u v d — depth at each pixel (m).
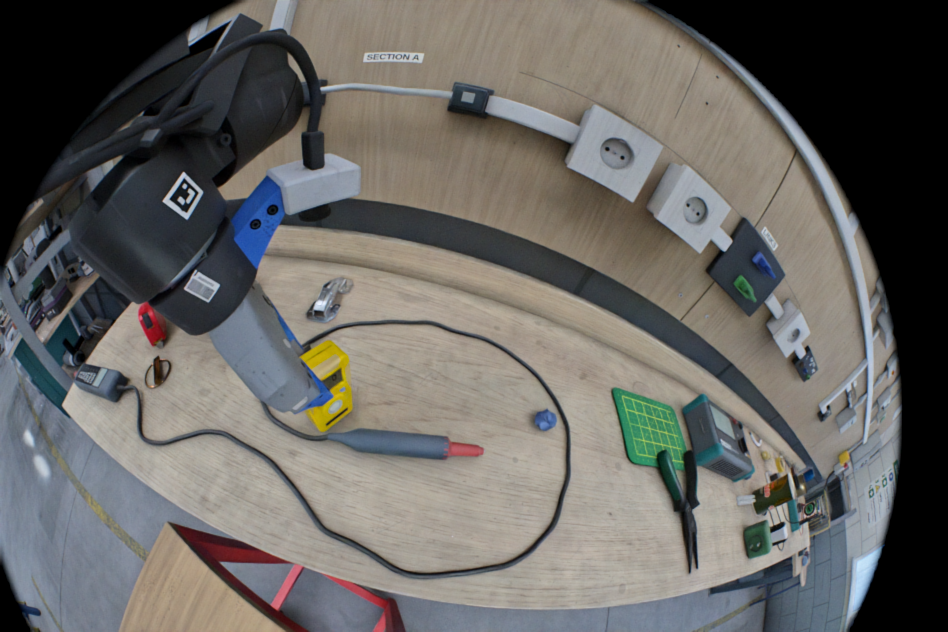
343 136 0.212
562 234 0.290
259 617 0.192
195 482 0.204
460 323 0.384
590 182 0.219
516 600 0.217
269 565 0.821
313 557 0.204
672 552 0.264
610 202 0.231
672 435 0.369
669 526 0.284
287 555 0.199
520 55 0.101
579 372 0.388
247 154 0.062
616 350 0.450
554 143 0.191
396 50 0.108
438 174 0.255
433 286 0.420
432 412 0.301
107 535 0.574
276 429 0.254
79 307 0.533
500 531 0.249
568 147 0.190
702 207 0.158
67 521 0.440
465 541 0.239
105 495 0.657
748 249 0.168
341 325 0.333
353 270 0.408
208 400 0.249
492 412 0.317
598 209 0.245
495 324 0.400
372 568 0.211
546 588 0.226
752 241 0.155
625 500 0.292
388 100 0.171
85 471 0.638
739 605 0.952
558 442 0.315
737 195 0.127
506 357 0.368
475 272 0.394
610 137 0.142
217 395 0.255
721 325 0.299
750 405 0.450
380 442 0.248
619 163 0.166
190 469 0.208
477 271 0.391
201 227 0.058
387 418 0.286
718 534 0.292
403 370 0.322
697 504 0.287
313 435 0.250
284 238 0.370
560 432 0.323
